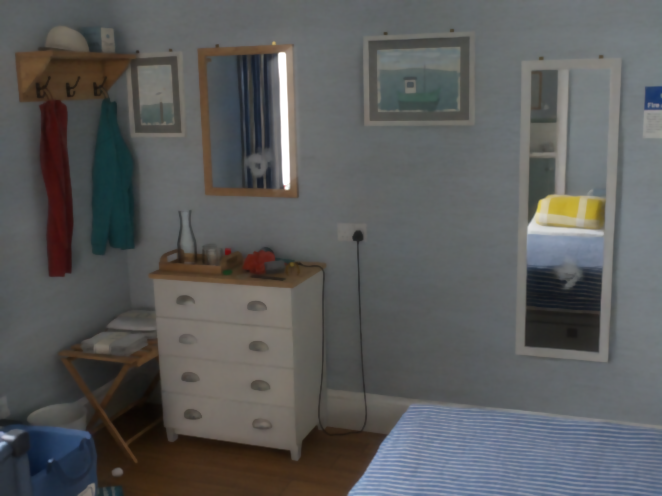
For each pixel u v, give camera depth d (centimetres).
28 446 218.9
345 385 391.4
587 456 221.8
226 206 395.2
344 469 351.9
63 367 376.0
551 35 327.5
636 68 318.7
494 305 357.8
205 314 360.8
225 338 359.6
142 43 394.0
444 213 357.6
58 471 241.5
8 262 338.5
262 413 360.4
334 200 374.7
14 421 313.3
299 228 383.8
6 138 334.1
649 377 340.1
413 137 355.8
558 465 216.5
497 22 333.9
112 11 396.4
